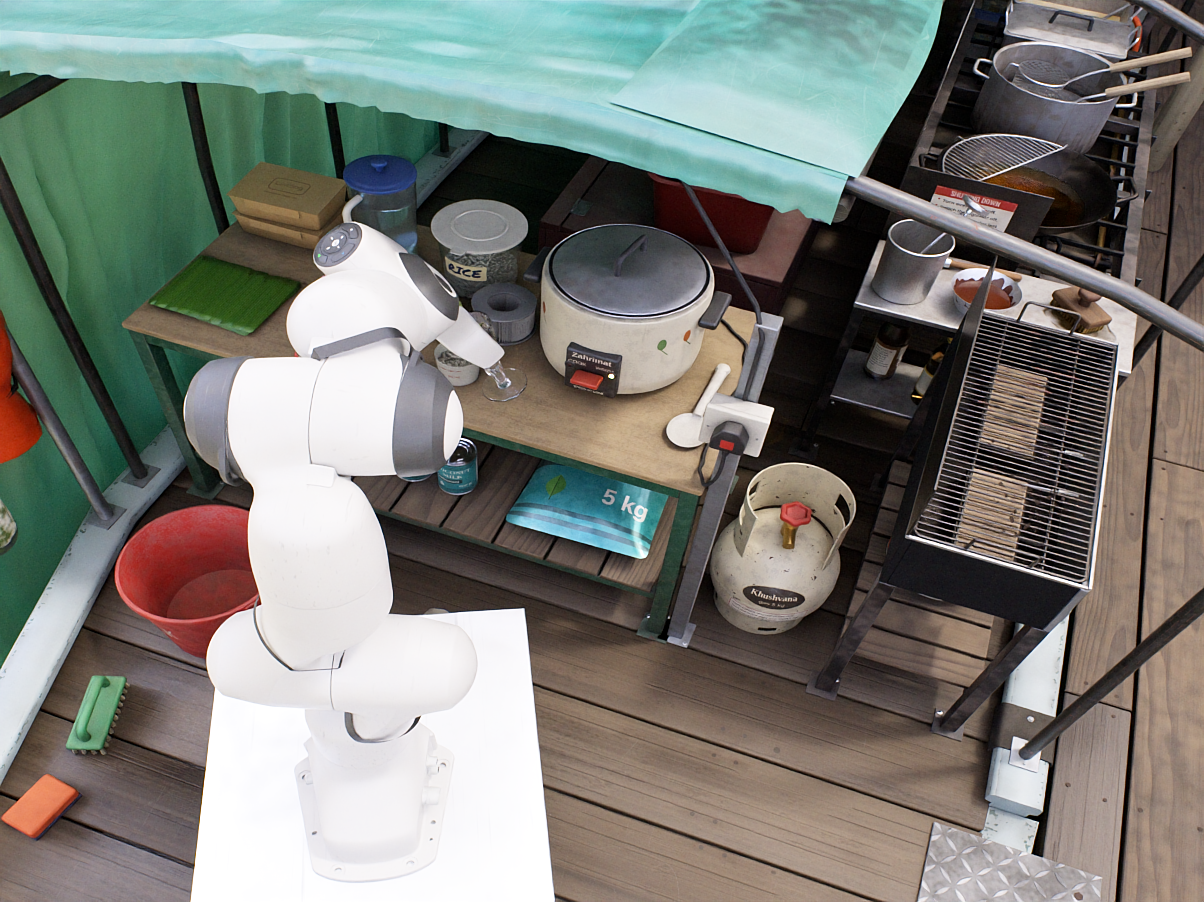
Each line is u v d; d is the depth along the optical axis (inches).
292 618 36.10
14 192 61.98
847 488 74.15
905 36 50.37
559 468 79.56
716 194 89.99
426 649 40.97
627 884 69.29
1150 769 77.28
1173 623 57.72
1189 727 79.79
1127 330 79.78
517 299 72.60
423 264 49.14
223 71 47.08
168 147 78.06
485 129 44.54
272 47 46.18
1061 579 60.15
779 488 77.85
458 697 41.63
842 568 87.40
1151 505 94.34
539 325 74.04
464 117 44.47
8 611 84.89
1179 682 82.35
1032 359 77.26
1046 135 93.73
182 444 82.67
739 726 77.32
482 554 85.90
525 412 68.41
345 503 34.00
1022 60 98.98
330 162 103.98
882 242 85.02
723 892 69.36
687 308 64.57
